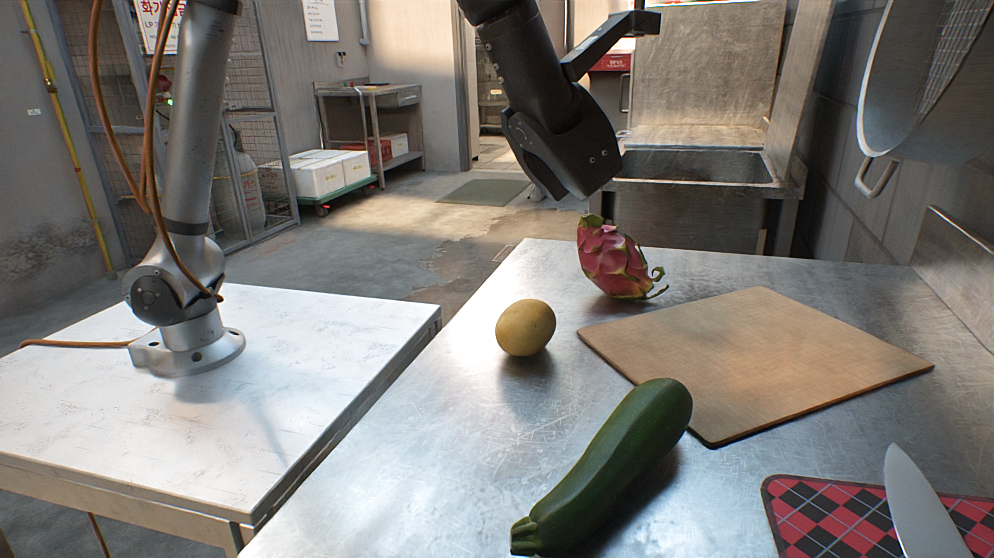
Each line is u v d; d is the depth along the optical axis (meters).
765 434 0.461
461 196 4.684
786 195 1.424
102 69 3.093
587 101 0.598
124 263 3.323
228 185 3.407
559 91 0.576
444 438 0.469
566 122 0.591
